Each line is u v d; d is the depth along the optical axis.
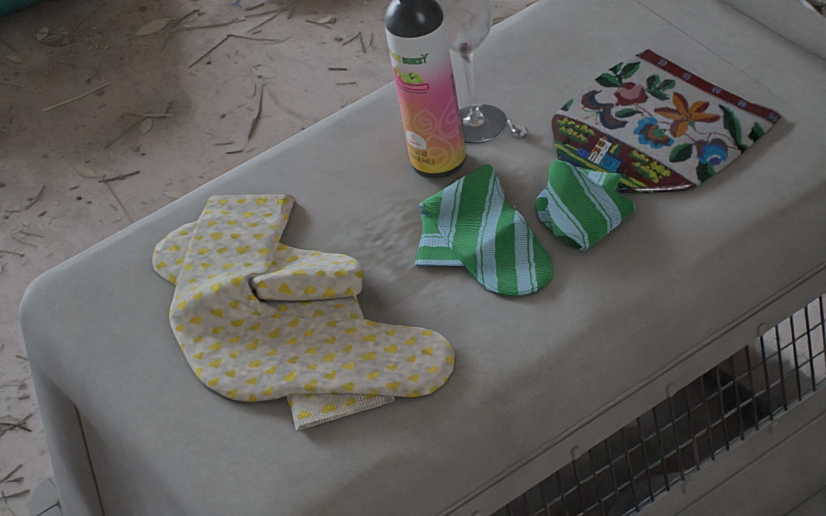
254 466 1.553
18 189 2.872
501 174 1.777
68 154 2.918
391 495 1.529
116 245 1.782
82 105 3.005
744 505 1.800
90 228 2.781
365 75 2.959
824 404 1.805
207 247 1.737
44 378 1.780
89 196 2.836
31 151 2.936
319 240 1.745
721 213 1.697
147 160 2.879
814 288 1.721
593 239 1.677
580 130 1.799
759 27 1.892
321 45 3.033
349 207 1.773
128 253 1.770
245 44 3.064
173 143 2.901
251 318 1.666
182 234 1.766
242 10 3.136
